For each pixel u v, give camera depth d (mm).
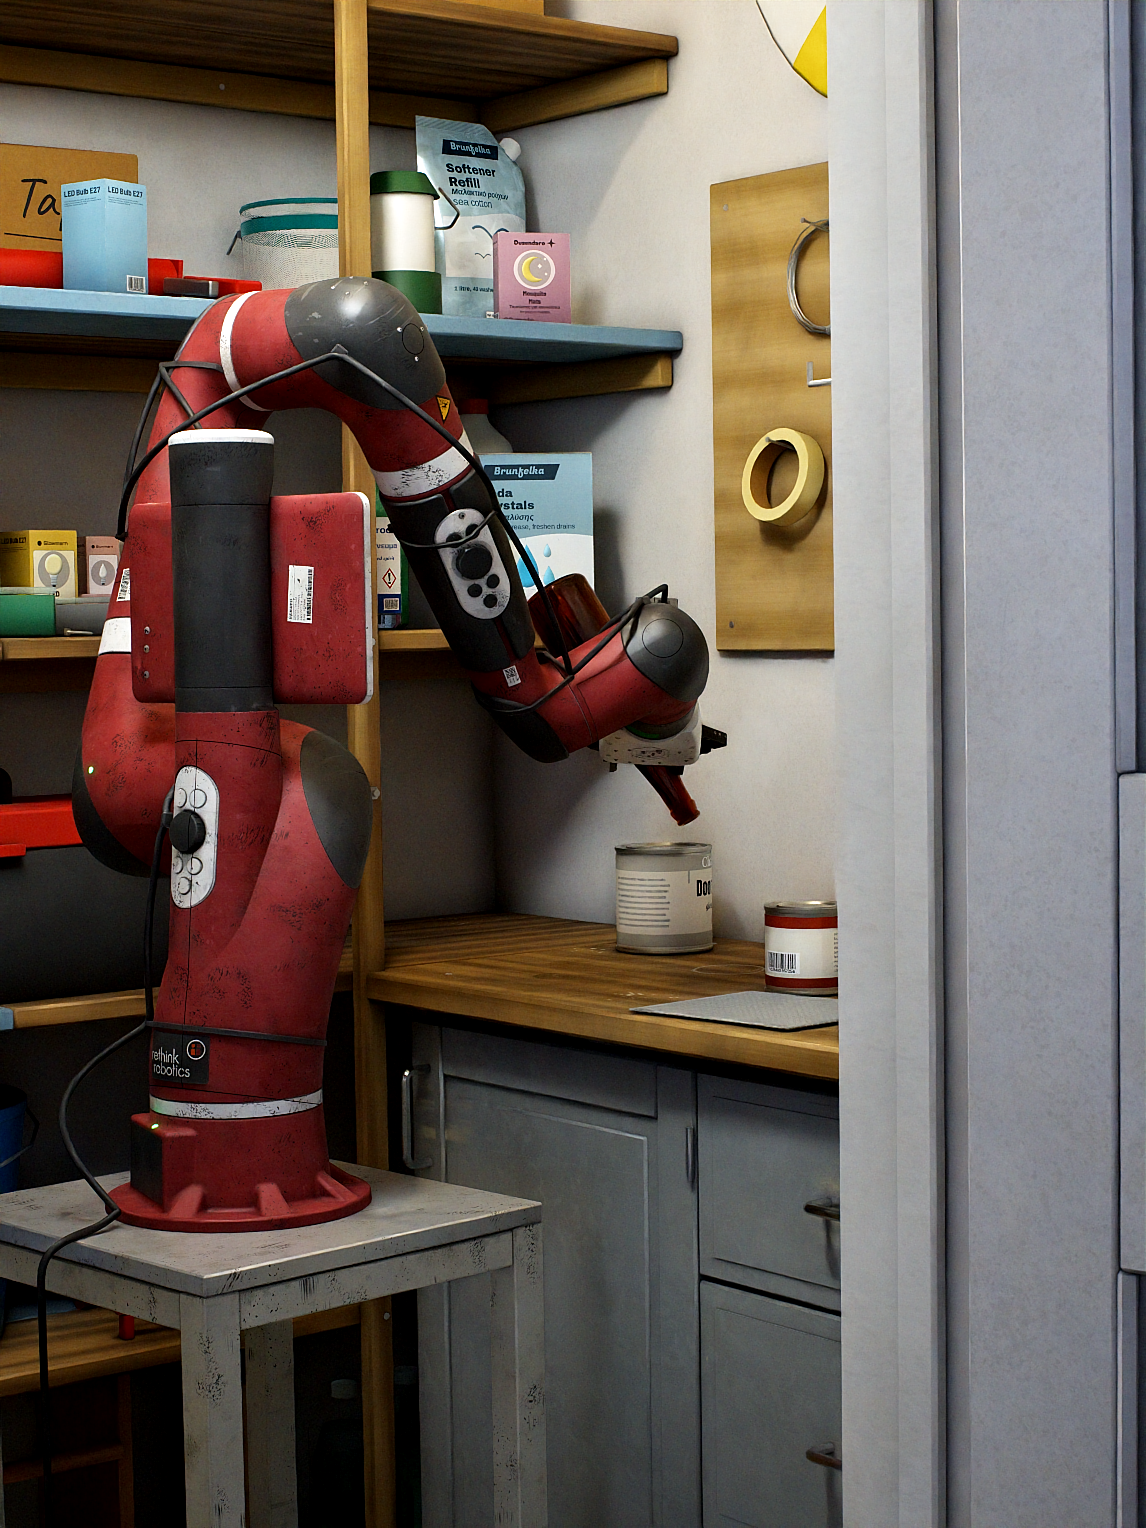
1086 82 1502
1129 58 1492
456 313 3200
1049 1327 1560
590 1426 2706
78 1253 2042
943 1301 1666
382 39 3036
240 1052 2098
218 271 3218
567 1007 2630
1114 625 1512
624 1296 2655
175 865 2122
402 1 2905
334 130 3313
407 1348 3440
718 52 3099
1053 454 1529
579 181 3304
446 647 2969
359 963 2891
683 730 2674
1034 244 1530
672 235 3176
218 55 3105
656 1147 2611
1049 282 1525
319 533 2101
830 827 3017
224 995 2100
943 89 1625
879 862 1699
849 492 1704
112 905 2764
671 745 2703
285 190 3272
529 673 2454
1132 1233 1522
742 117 3073
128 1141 3180
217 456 2098
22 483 3068
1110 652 1512
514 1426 2152
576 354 3197
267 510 2126
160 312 2734
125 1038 2164
